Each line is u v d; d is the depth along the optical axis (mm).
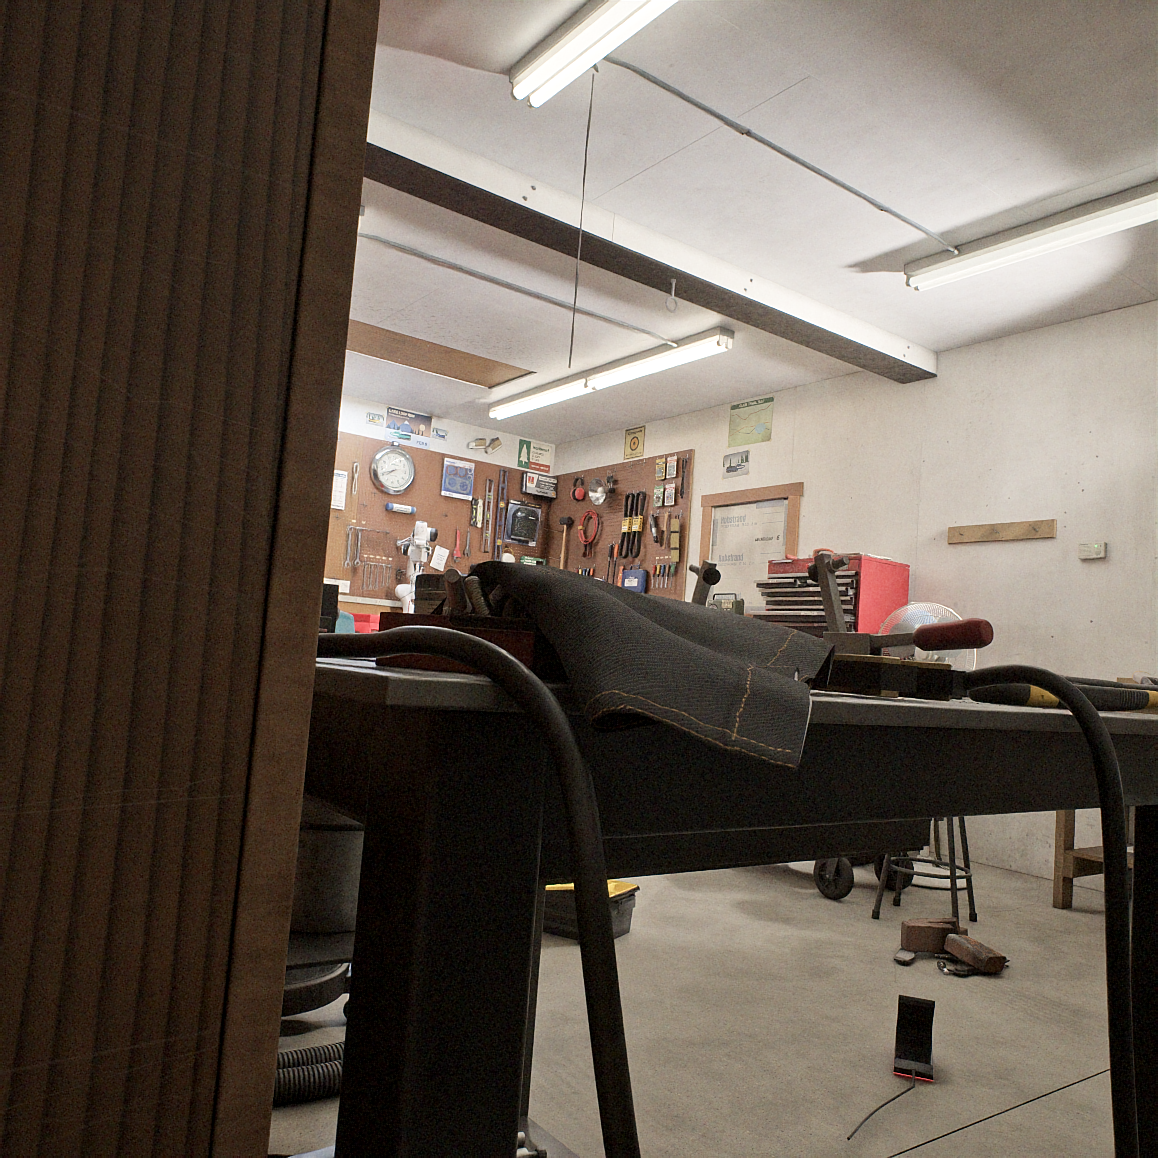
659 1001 2454
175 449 193
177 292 194
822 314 4727
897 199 3667
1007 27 2674
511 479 8012
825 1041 2269
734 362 5741
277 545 205
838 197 3686
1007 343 4972
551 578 354
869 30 2729
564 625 323
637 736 380
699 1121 1818
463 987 326
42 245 180
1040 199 3586
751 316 4607
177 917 192
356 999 345
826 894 3752
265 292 205
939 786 501
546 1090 1900
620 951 2855
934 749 499
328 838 1366
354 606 7165
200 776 195
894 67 2884
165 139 193
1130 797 628
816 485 5903
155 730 190
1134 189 3448
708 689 294
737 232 4044
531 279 4715
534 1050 2089
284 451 207
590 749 366
